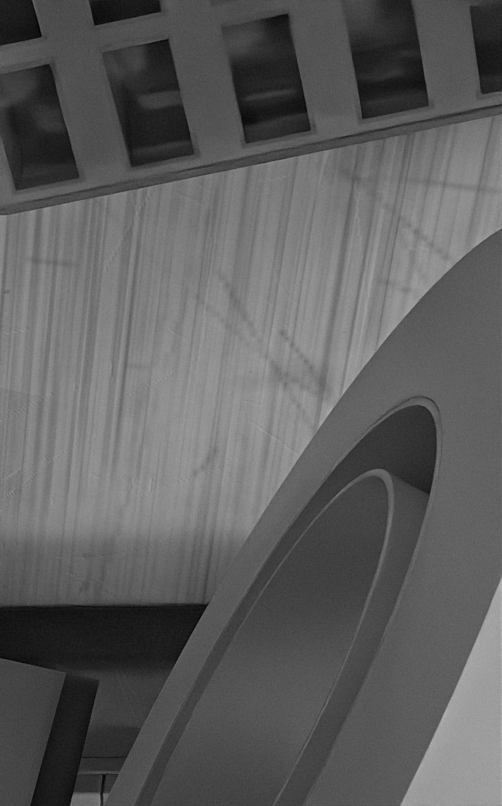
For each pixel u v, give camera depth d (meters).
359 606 0.088
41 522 0.354
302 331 0.335
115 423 0.344
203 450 0.347
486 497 0.058
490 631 0.051
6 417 0.343
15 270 0.329
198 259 0.328
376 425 0.083
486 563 0.054
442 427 0.070
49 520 0.354
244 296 0.332
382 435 0.084
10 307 0.333
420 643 0.056
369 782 0.053
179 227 0.325
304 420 0.344
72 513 0.353
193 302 0.332
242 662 0.089
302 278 0.330
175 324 0.334
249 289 0.331
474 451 0.062
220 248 0.327
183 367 0.339
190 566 0.359
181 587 0.362
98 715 0.340
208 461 0.348
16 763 0.068
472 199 0.323
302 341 0.336
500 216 0.325
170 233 0.326
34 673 0.074
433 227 0.326
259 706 0.089
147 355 0.337
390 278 0.330
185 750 0.088
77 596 0.362
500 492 0.056
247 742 0.089
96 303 0.332
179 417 0.344
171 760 0.087
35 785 0.067
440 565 0.059
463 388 0.070
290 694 0.089
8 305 0.332
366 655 0.064
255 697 0.089
